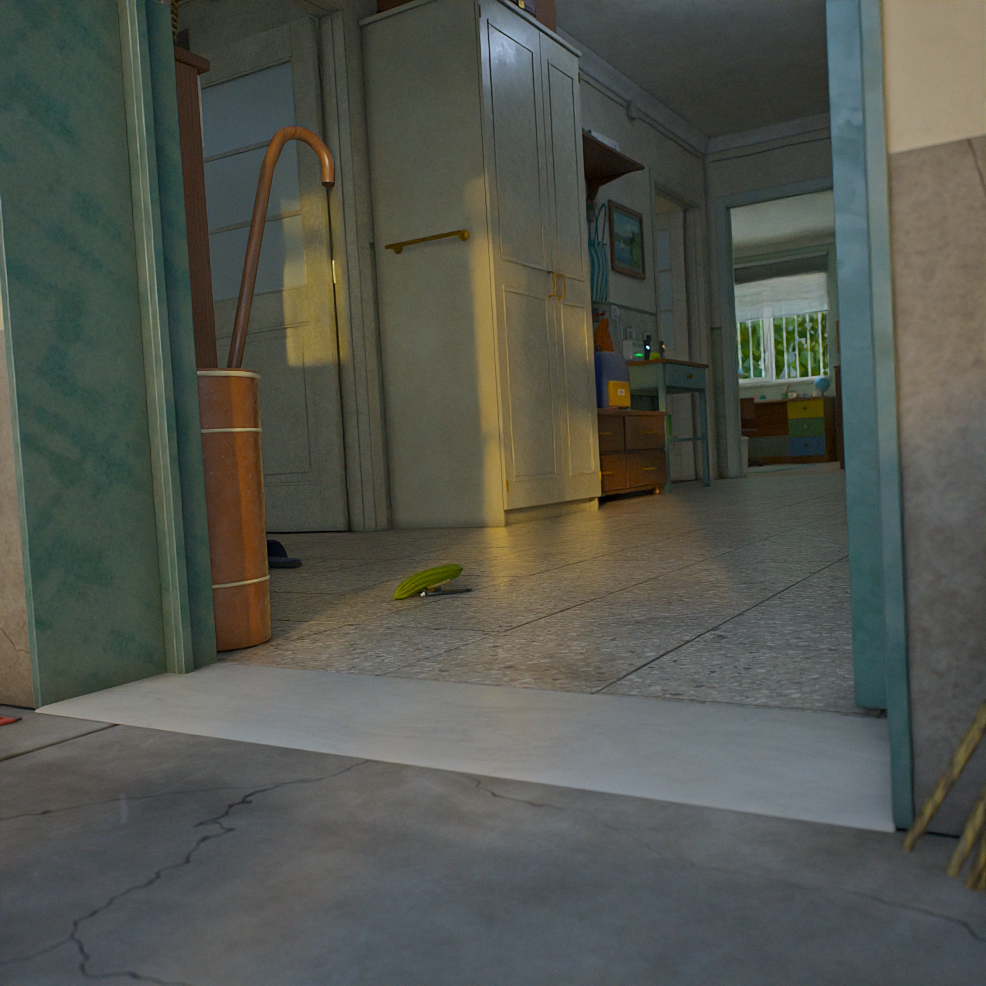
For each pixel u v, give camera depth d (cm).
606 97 595.9
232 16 432.1
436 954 53.3
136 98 127.3
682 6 511.0
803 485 572.2
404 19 382.9
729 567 212.6
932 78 62.6
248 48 403.5
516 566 238.2
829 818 68.5
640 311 632.1
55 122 119.7
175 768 89.9
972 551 63.3
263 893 62.2
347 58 386.0
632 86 614.4
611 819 71.3
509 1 383.1
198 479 134.8
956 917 54.0
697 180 731.3
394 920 57.5
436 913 58.1
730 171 735.3
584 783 78.6
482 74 366.8
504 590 196.9
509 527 371.6
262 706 109.8
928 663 65.2
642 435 528.6
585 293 436.8
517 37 390.2
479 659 130.7
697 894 58.6
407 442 396.2
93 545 122.7
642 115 643.7
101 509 123.8
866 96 64.4
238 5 429.8
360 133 391.6
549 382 405.6
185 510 132.7
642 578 203.3
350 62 387.4
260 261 410.4
